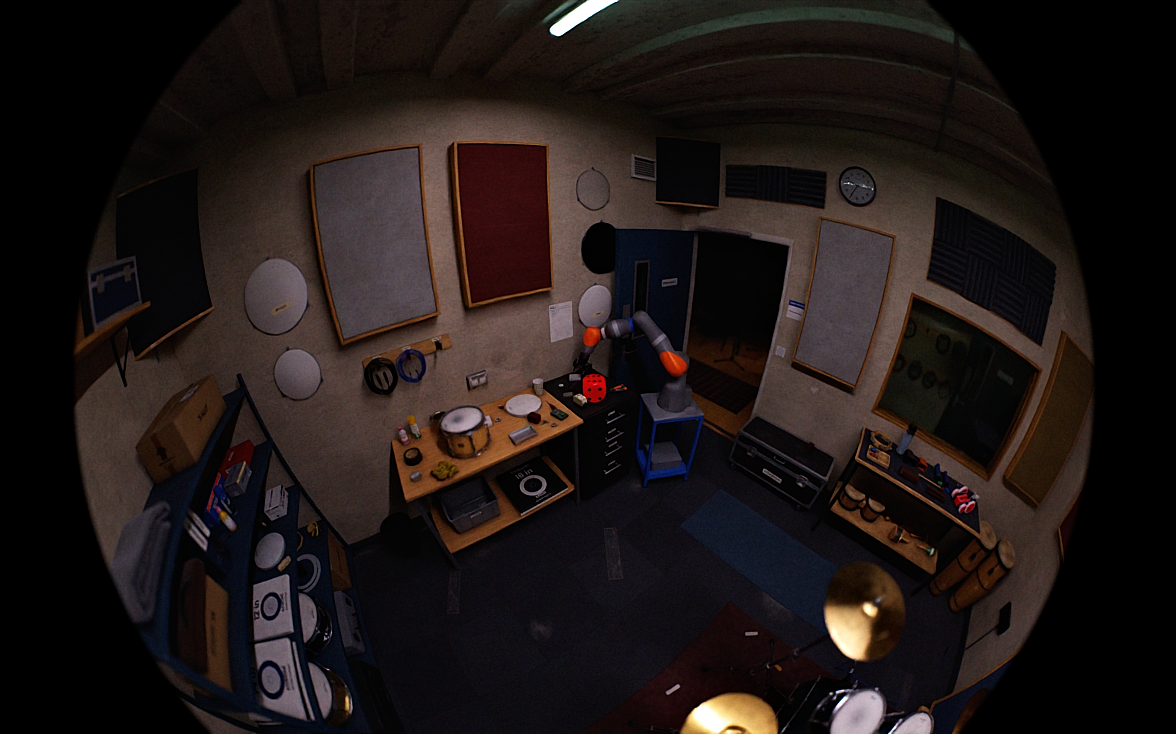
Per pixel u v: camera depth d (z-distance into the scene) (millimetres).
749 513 2228
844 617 543
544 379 2459
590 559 1995
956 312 968
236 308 886
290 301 1101
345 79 690
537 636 1482
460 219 1484
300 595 946
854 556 1624
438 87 1080
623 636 1479
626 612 1625
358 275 1264
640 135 2011
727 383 4132
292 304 1115
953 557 800
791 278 2050
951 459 1130
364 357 1521
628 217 2309
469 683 1153
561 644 1440
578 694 1150
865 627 476
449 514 1997
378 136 1046
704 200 2327
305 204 967
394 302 1451
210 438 619
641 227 2437
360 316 1353
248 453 1016
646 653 1365
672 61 1081
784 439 2332
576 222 2050
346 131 918
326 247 1092
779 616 1412
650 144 2106
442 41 744
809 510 2143
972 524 713
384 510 1941
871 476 1809
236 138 471
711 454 2911
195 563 288
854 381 1769
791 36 495
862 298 1550
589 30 827
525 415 2040
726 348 5241
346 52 490
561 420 1989
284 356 1167
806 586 1545
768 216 2004
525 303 2081
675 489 2550
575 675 1259
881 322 1526
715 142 2023
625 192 2184
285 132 682
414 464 1601
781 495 2348
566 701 1109
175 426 395
